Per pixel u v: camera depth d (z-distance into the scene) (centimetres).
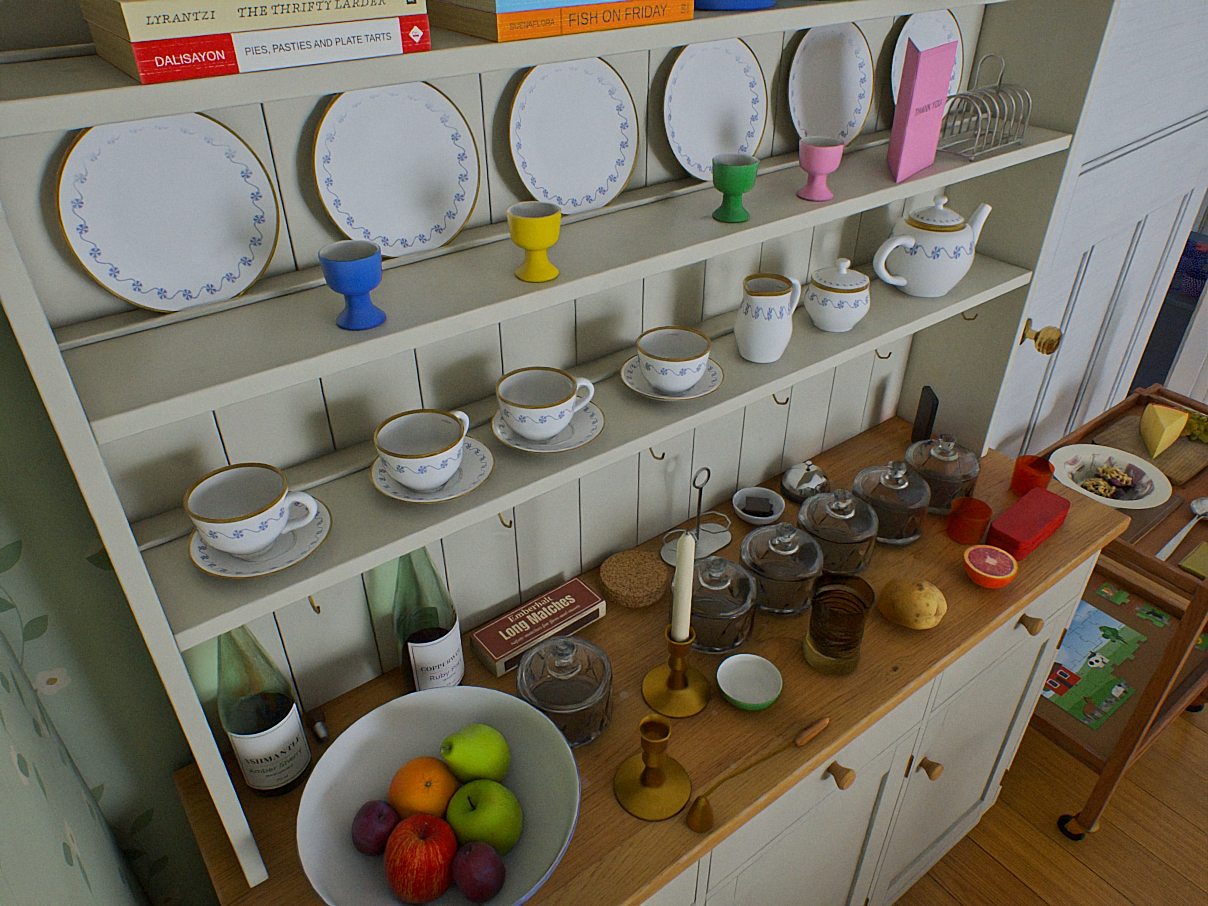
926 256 122.8
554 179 93.2
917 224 123.8
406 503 86.6
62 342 68.7
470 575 116.2
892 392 163.7
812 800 115.4
